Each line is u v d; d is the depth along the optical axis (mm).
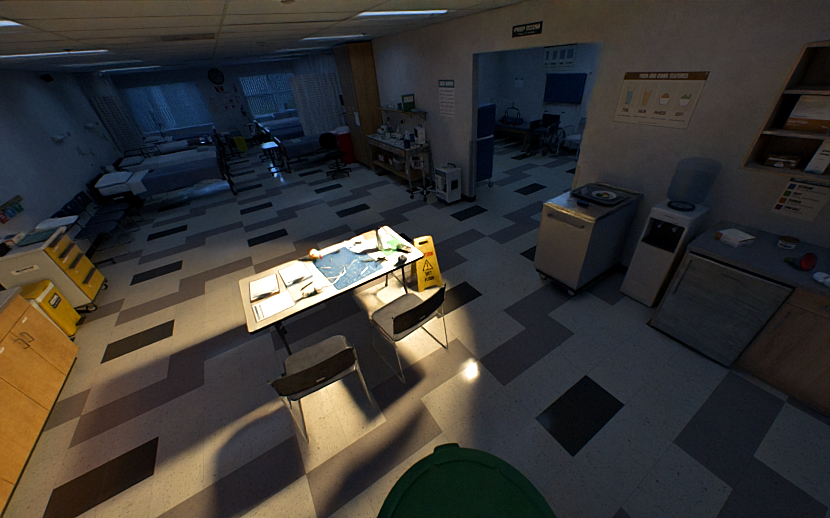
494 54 7829
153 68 8425
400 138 6179
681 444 1923
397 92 6088
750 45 2023
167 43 3643
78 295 3450
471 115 4521
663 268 2663
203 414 2379
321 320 3154
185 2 1871
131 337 3186
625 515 1660
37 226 3852
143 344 3084
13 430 2094
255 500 1868
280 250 4474
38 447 2270
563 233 2859
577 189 3070
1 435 2011
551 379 2374
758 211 2275
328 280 2509
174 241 5039
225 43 4253
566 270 2988
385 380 2494
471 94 4367
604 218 2602
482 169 5490
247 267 4155
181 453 2143
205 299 3629
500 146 7826
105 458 2160
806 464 1781
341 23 3469
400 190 6119
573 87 6648
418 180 6529
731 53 2108
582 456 1915
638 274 2872
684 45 2294
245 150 10761
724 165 2345
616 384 2294
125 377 2751
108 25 2300
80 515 1881
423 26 4688
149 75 10190
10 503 1971
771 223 2240
